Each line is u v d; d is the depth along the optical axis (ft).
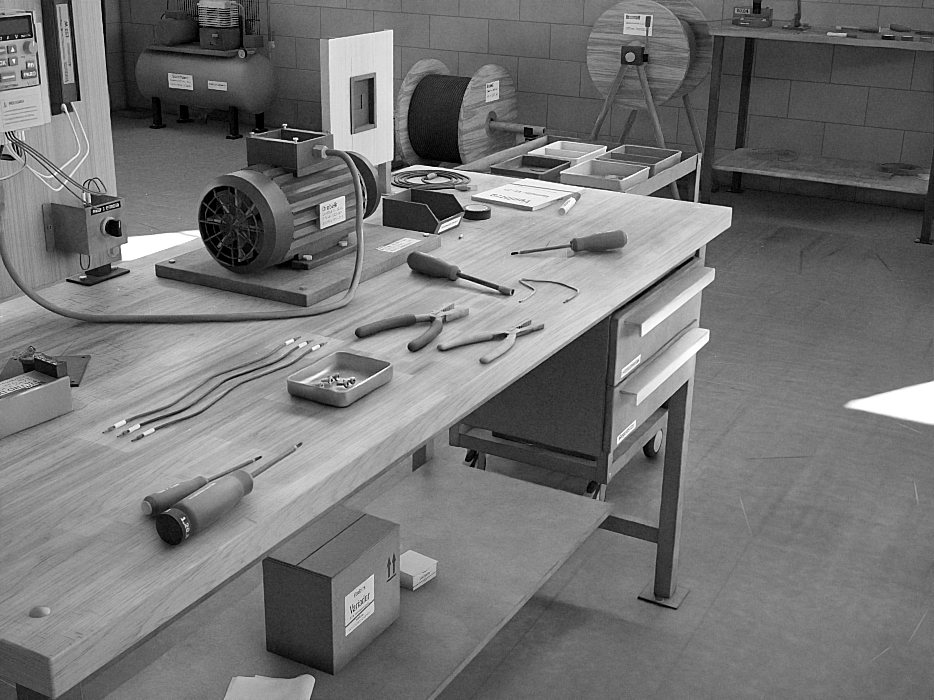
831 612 8.904
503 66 23.482
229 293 6.182
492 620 7.622
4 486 4.157
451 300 6.141
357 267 6.174
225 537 3.858
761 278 16.700
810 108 20.903
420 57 24.308
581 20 22.438
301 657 7.141
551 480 10.826
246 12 26.040
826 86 20.665
